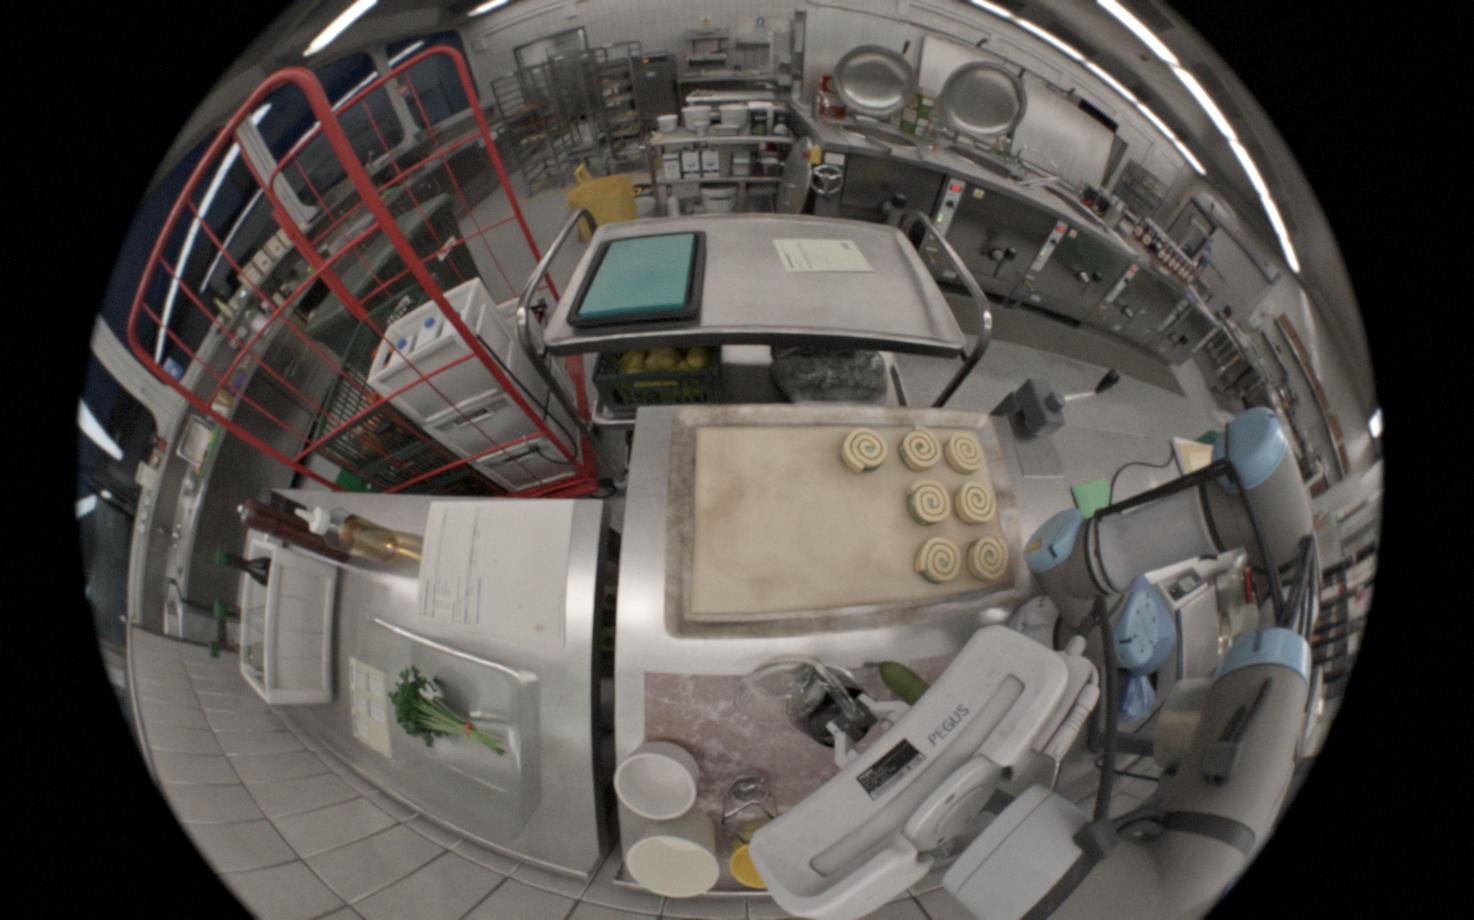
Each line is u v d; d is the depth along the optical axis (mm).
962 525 451
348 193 1301
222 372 726
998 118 1023
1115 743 57
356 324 870
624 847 289
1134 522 181
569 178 2952
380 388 541
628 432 1085
